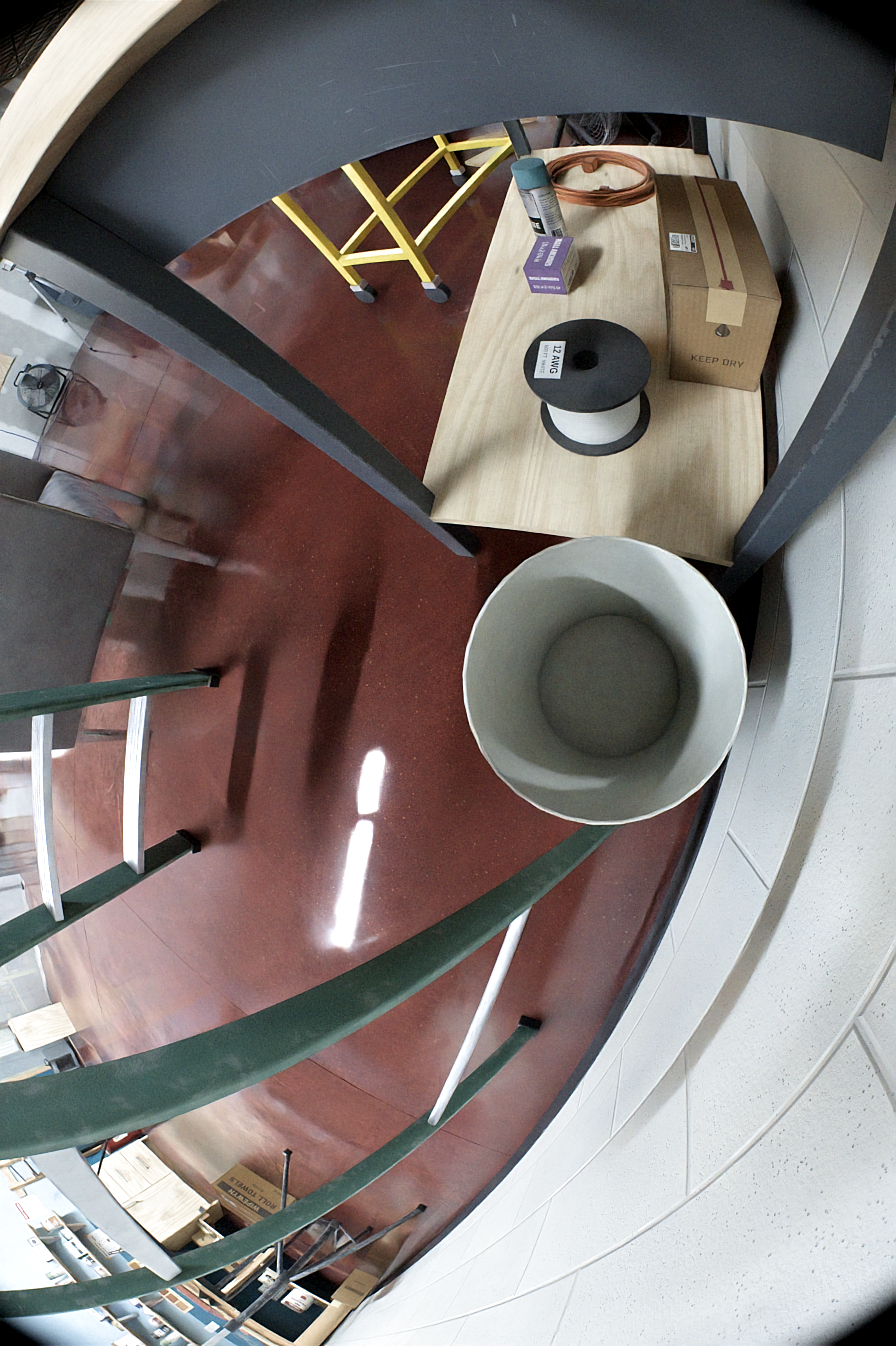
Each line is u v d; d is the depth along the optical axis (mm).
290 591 1061
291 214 660
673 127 591
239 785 1111
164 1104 114
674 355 458
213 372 304
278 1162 1099
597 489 563
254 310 1284
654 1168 196
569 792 500
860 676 241
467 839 848
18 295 1713
